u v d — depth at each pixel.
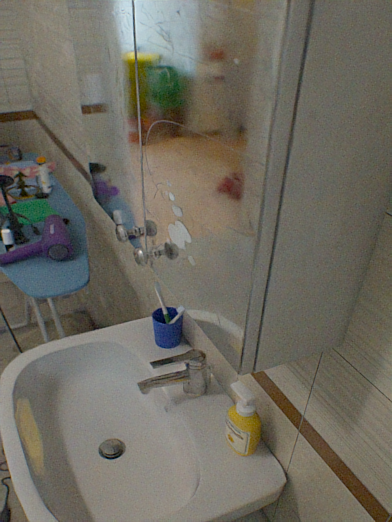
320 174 0.449
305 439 0.839
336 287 0.573
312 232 0.495
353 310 0.622
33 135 2.359
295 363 0.793
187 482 1.032
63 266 1.404
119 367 1.275
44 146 2.292
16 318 2.537
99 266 1.972
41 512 0.864
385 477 0.666
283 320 0.571
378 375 0.615
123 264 1.612
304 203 0.464
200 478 0.929
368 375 0.633
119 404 1.231
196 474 0.980
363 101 0.417
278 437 0.934
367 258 0.563
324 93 0.395
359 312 0.612
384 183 0.494
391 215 0.519
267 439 0.983
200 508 0.876
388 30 0.383
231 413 0.928
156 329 1.182
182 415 1.049
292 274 0.524
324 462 0.803
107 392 1.260
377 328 0.591
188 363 1.026
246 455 0.962
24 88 2.213
